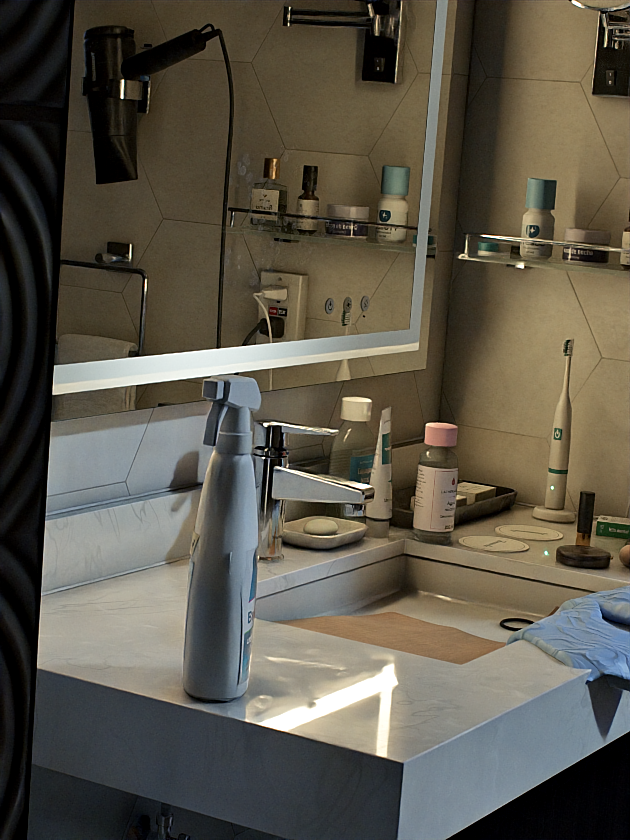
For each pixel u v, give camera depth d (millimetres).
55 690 1808
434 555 2500
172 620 2022
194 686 1750
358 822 1652
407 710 1771
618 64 2663
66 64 461
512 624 2398
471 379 2842
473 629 2370
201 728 1727
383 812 1638
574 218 2738
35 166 457
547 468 2793
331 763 1660
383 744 1668
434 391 2850
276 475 2303
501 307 2808
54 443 2100
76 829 2236
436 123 2641
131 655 1881
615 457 2738
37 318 465
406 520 2576
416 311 2668
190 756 1736
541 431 2793
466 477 2861
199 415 2332
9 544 468
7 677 474
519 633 2064
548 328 2773
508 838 2510
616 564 2462
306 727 1698
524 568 2436
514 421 2813
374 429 2709
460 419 2857
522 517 2721
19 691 479
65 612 2021
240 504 1765
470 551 2474
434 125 2637
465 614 2430
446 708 1787
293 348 2406
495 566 2457
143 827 2338
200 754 1730
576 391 2759
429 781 1672
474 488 2775
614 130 2696
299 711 1743
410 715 1757
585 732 1969
